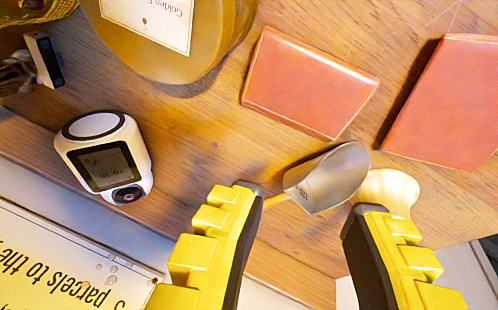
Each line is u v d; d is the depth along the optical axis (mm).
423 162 210
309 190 286
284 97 205
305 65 179
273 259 426
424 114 183
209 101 252
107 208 361
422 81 169
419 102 178
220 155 307
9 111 374
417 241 71
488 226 261
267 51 180
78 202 356
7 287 265
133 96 279
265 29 173
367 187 250
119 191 316
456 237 286
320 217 337
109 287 306
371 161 246
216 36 127
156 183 404
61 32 246
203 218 68
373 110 208
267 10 178
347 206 304
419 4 152
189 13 123
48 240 307
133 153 278
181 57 142
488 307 668
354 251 76
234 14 136
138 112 296
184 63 145
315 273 448
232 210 73
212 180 351
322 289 433
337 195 260
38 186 345
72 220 338
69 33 244
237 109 249
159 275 341
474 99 164
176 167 354
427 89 171
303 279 428
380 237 69
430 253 65
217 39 128
